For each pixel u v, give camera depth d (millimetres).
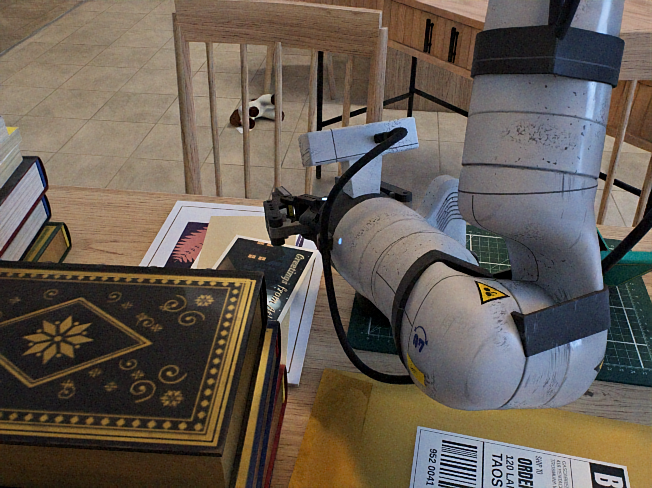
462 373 289
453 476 434
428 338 302
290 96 2871
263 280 400
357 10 1015
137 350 335
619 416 509
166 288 376
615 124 1181
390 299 374
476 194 307
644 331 585
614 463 445
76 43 3457
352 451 452
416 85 2676
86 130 2585
